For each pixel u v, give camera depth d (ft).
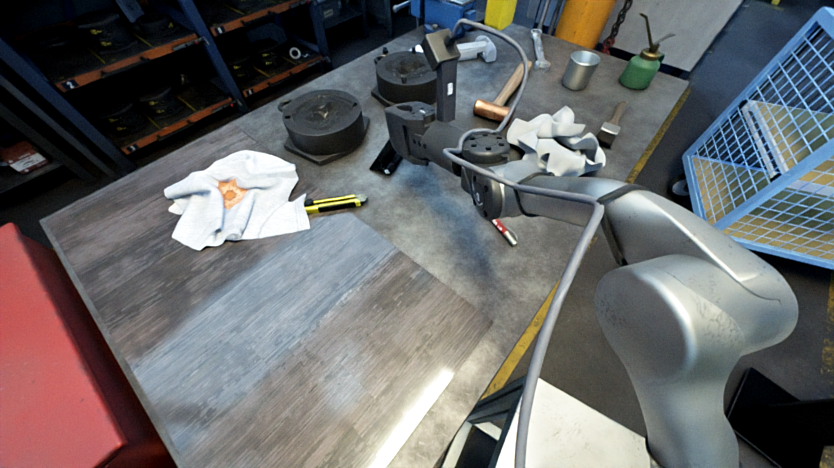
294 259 1.791
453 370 1.452
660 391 0.565
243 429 1.315
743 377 4.106
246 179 2.074
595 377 4.102
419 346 1.514
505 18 2.197
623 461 1.345
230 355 1.486
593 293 4.787
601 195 0.699
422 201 2.059
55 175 6.196
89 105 6.634
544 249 1.848
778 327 0.505
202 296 1.658
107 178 6.152
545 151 2.137
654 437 0.644
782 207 4.825
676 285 0.509
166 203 2.028
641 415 3.853
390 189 2.119
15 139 5.759
